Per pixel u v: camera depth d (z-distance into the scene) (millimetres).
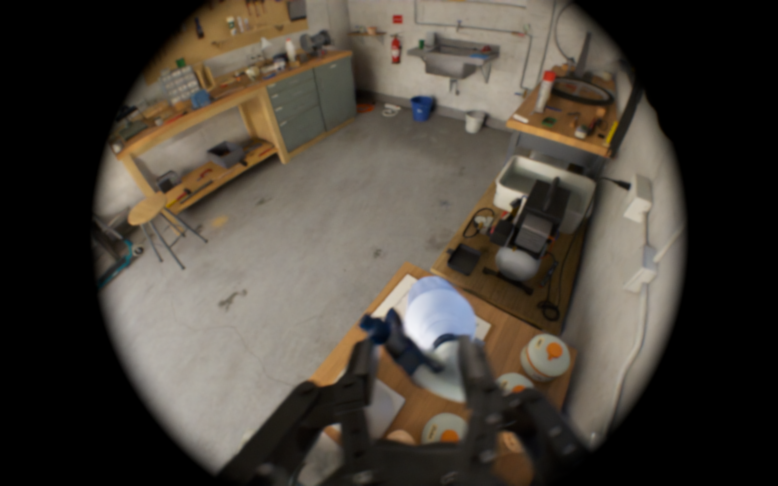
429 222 2131
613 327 570
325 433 570
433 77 3272
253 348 1481
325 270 1850
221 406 1256
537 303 1004
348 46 3568
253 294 1737
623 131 907
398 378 653
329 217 2227
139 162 2115
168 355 1440
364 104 3931
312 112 2851
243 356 1448
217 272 1875
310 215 2256
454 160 2745
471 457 75
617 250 766
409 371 132
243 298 1717
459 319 244
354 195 2417
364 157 2867
